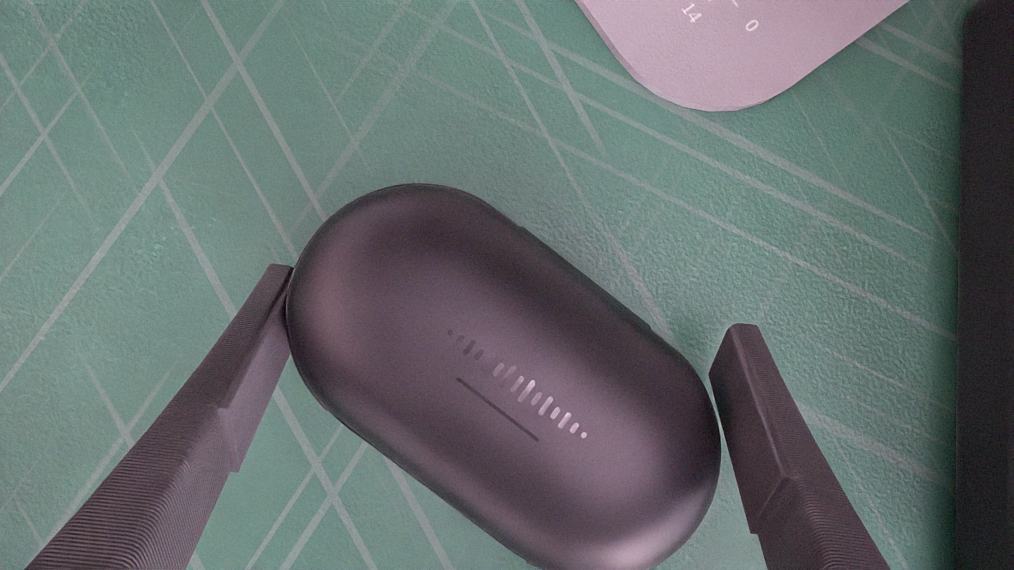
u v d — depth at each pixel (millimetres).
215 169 111
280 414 109
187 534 73
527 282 89
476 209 92
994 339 111
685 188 119
